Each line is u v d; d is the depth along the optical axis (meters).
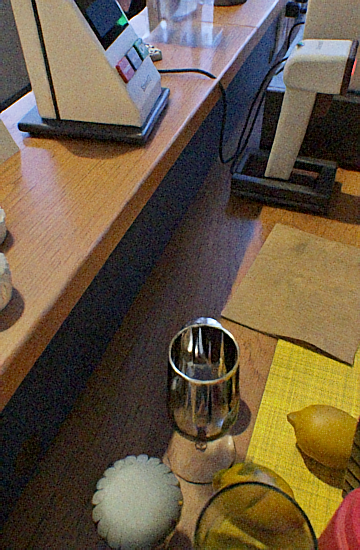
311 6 0.629
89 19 0.389
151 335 0.506
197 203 0.677
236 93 0.786
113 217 0.363
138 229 0.502
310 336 0.488
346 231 0.630
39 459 0.405
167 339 0.502
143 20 0.708
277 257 0.585
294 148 0.634
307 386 0.457
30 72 0.420
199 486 0.392
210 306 0.535
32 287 0.309
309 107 0.591
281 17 0.993
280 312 0.520
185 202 0.648
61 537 0.365
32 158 0.425
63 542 0.363
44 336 0.300
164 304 0.538
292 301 0.528
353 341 0.489
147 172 0.409
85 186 0.393
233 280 0.565
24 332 0.283
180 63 0.585
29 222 0.359
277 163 0.657
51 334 0.308
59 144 0.443
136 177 0.402
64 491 0.390
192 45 0.630
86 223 0.357
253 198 0.674
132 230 0.486
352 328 0.500
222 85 0.569
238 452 0.413
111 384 0.463
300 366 0.473
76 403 0.448
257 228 0.635
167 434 0.425
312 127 0.715
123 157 0.426
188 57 0.599
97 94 0.422
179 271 0.577
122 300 0.505
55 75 0.417
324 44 0.556
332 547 0.227
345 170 0.737
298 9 0.998
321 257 0.576
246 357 0.485
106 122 0.440
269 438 0.419
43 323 0.295
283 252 0.586
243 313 0.524
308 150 0.743
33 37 0.397
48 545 0.361
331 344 0.484
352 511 0.215
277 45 1.033
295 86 0.562
